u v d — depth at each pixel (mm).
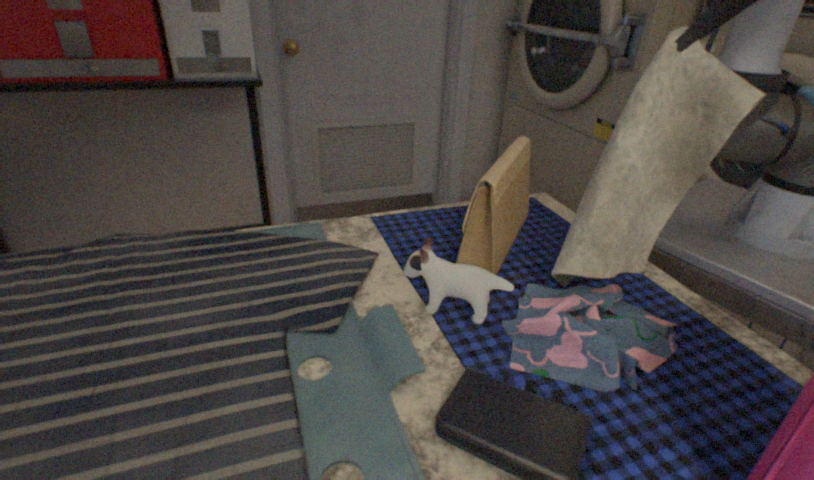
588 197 463
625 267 501
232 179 1957
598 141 1649
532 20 1868
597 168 465
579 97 1654
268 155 1947
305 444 350
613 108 1562
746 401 410
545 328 434
